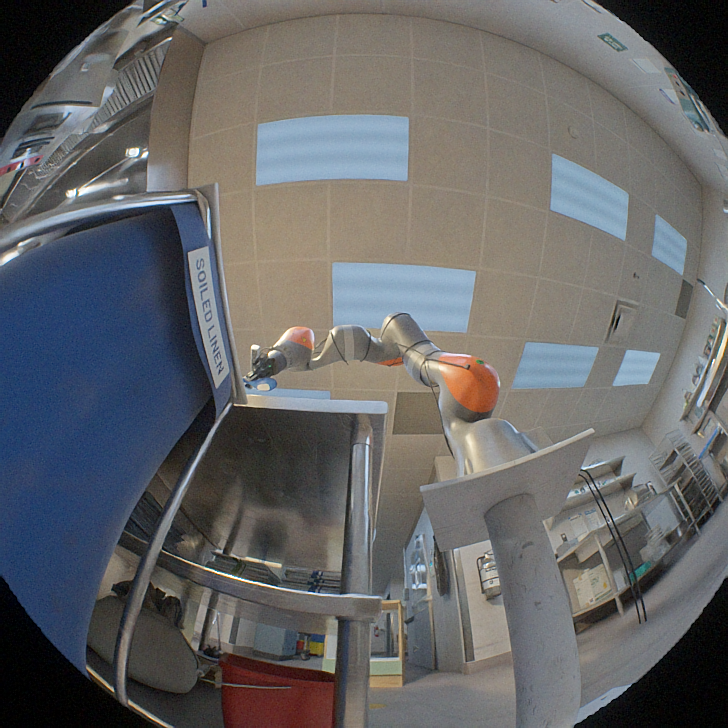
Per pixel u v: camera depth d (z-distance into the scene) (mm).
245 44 976
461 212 1828
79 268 138
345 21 916
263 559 1019
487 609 1423
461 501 417
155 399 262
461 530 482
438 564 2092
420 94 1344
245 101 1337
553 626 175
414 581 3076
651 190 1316
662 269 1754
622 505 1821
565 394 2664
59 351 122
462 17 733
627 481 2069
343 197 1808
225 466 622
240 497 699
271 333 2371
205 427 412
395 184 1746
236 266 2066
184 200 256
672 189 1170
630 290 1968
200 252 297
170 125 1144
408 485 3427
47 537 59
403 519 3944
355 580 262
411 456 3118
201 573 227
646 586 742
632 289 1959
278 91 1319
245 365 2542
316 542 836
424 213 1852
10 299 60
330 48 1103
